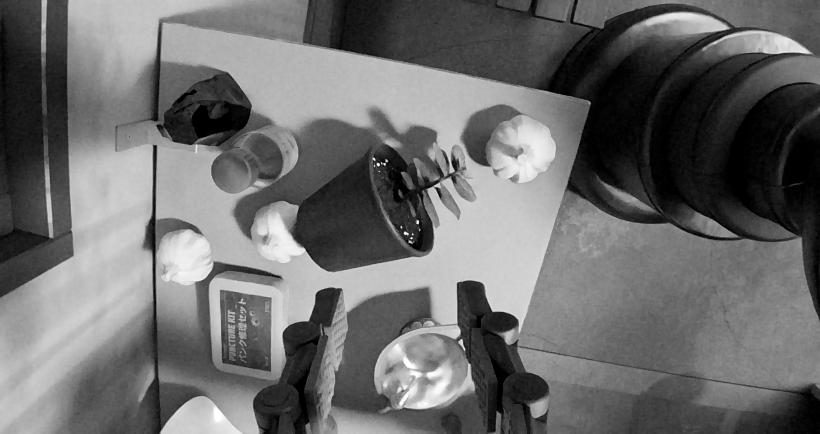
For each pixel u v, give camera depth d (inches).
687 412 57.54
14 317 12.10
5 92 11.67
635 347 55.08
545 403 5.72
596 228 50.80
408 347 18.30
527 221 17.08
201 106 13.43
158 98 16.82
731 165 25.13
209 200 17.90
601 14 29.29
